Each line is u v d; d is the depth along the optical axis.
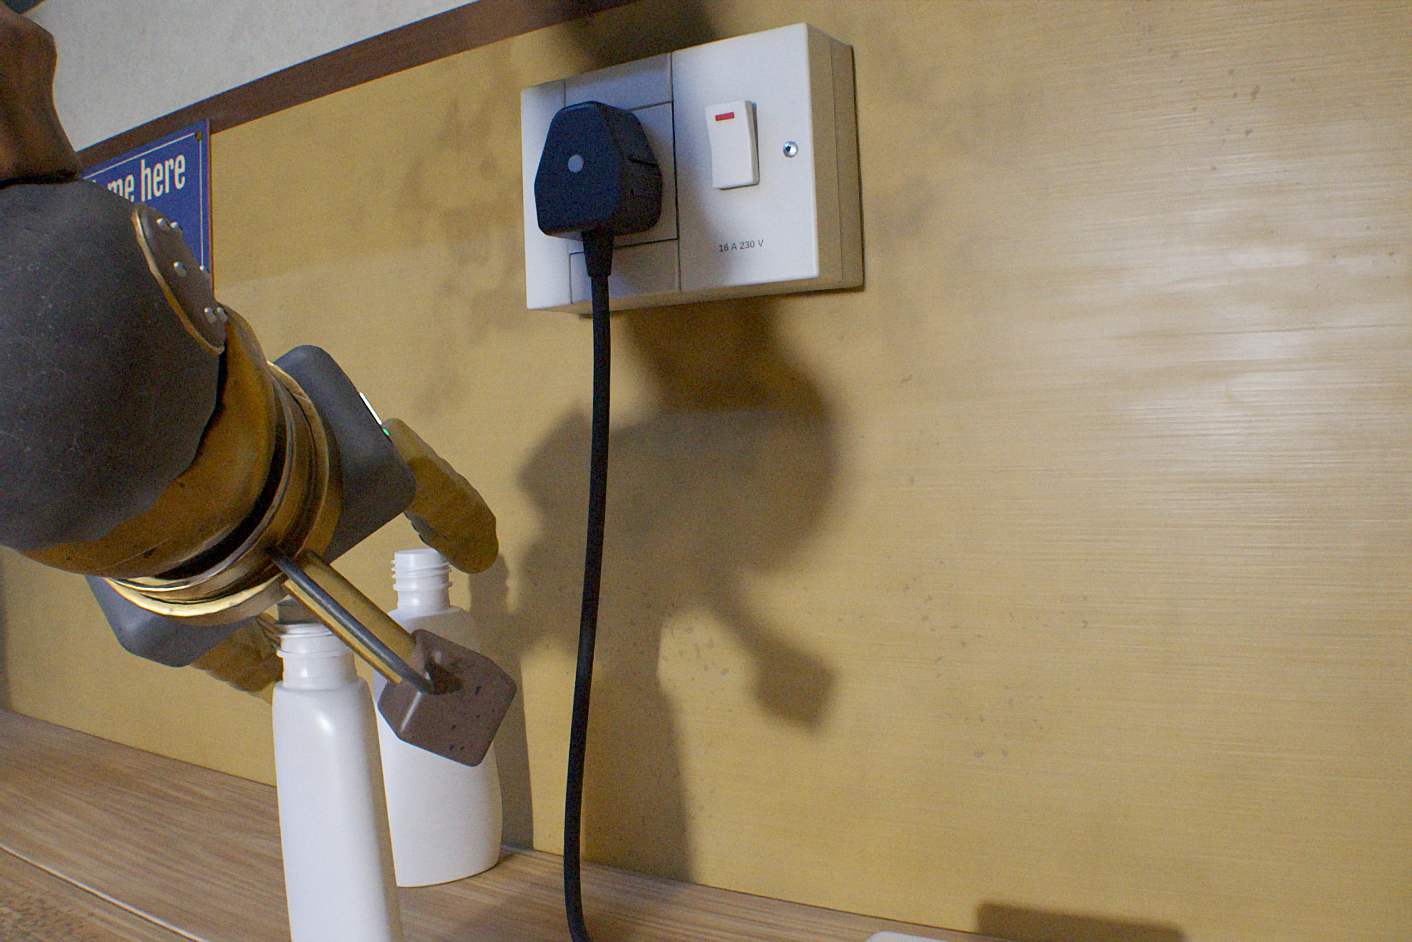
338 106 0.559
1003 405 0.393
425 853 0.468
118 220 0.202
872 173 0.413
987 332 0.394
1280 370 0.344
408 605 0.471
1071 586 0.384
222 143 0.612
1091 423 0.377
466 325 0.520
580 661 0.433
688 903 0.448
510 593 0.515
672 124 0.436
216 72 0.613
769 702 0.448
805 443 0.434
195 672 0.651
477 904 0.451
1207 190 0.352
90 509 0.204
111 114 0.674
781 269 0.394
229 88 0.607
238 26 0.601
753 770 0.454
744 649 0.453
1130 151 0.364
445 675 0.276
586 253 0.415
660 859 0.481
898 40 0.404
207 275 0.228
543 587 0.505
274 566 0.281
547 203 0.415
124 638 0.290
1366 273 0.327
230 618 0.286
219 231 0.615
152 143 0.644
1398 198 0.320
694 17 0.448
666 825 0.478
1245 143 0.344
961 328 0.399
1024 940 0.398
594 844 0.499
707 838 0.467
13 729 0.731
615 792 0.491
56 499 0.197
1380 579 0.330
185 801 0.584
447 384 0.528
